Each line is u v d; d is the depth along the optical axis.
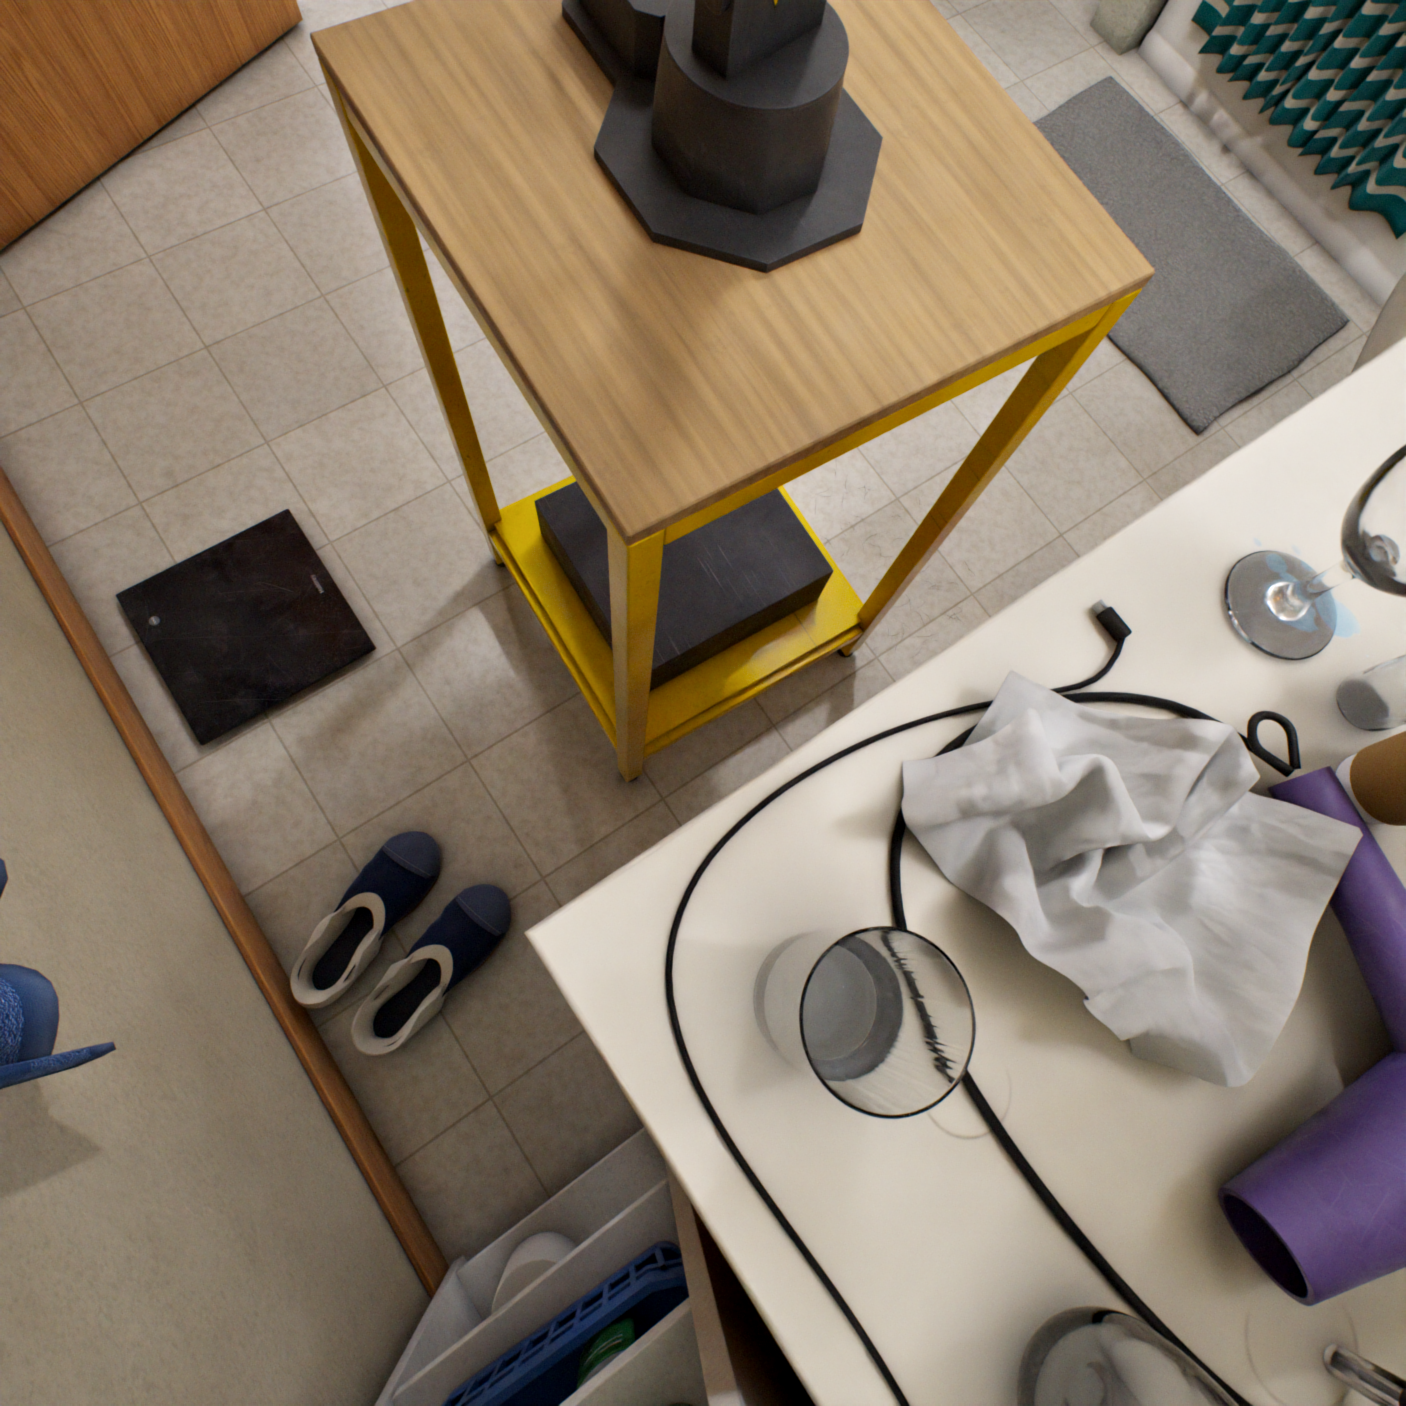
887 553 1.482
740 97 0.512
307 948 1.168
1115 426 1.603
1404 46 1.466
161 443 1.406
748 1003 0.434
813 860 0.457
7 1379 0.495
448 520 1.418
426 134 0.583
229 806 1.260
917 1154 0.422
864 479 1.518
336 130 1.612
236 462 1.409
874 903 0.454
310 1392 0.736
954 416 1.573
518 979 1.234
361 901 1.191
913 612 1.456
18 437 1.385
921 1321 0.402
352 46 0.598
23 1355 0.513
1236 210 1.766
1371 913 0.433
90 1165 0.655
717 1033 0.428
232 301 1.491
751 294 0.574
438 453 1.450
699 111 0.524
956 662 0.496
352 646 1.318
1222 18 1.708
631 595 0.608
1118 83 1.834
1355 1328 0.420
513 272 0.560
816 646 1.259
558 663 1.369
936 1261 0.410
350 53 0.596
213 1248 0.730
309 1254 0.860
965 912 0.457
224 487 1.395
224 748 1.282
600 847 1.296
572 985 0.428
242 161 1.572
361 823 1.272
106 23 1.391
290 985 1.194
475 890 1.225
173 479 1.391
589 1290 0.819
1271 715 0.480
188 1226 0.717
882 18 0.657
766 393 0.553
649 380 0.547
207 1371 0.641
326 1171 0.995
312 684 1.301
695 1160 0.412
